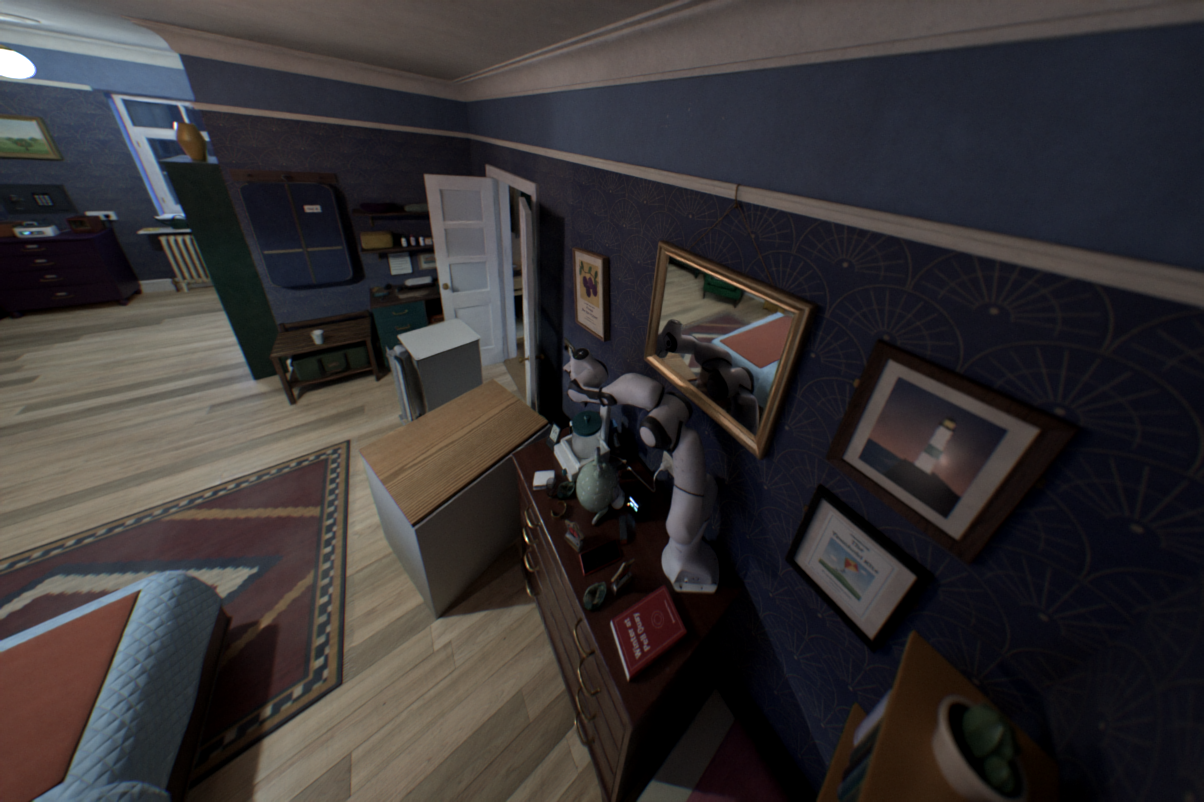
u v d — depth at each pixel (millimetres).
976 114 576
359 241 3151
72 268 3523
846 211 737
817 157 792
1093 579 553
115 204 3790
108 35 2889
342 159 2878
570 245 1929
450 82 3054
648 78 1185
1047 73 511
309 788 1251
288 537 1963
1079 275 511
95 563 1759
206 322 3729
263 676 1478
